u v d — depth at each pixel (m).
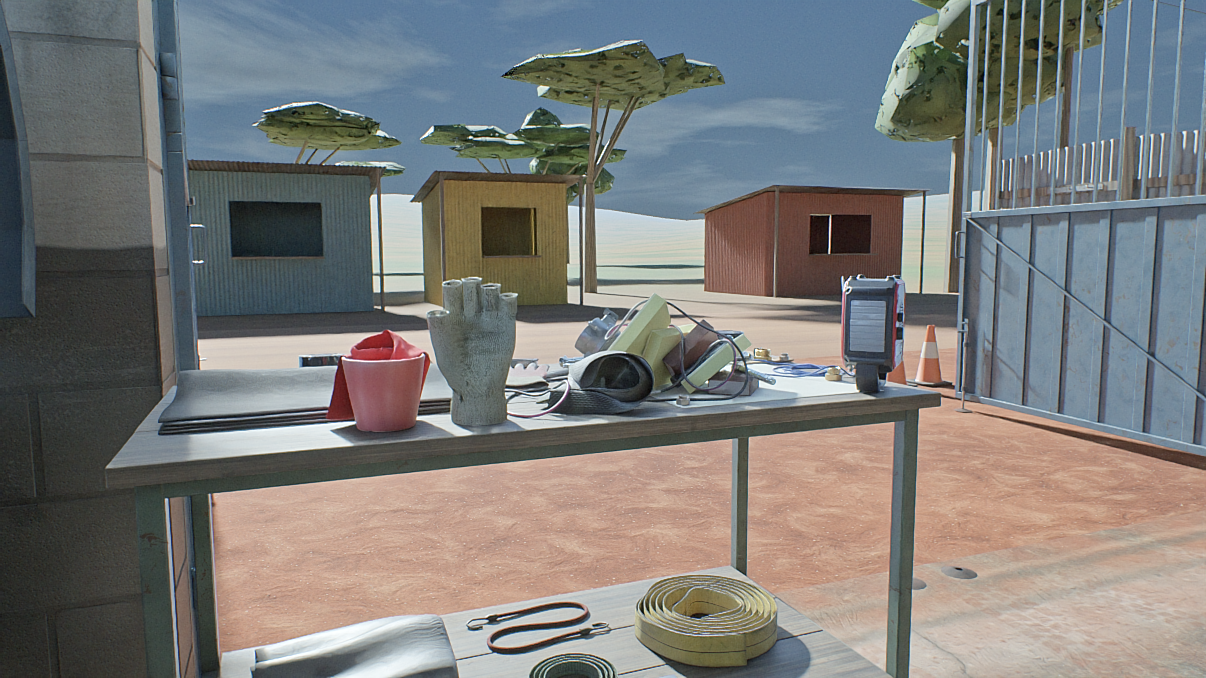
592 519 3.123
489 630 1.553
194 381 1.211
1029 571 2.576
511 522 3.093
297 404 1.144
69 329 1.401
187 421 1.055
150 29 1.534
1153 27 3.914
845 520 3.095
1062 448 4.211
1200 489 3.473
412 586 2.500
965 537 2.903
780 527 3.020
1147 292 3.999
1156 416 3.985
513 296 1.094
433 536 2.944
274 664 1.266
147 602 0.922
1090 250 4.311
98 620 1.462
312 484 3.623
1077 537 2.880
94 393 1.424
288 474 0.968
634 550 2.794
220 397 1.187
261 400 1.181
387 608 2.345
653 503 3.319
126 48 1.393
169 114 1.668
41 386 1.396
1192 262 3.786
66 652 1.447
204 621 1.430
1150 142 5.853
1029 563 2.642
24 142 1.271
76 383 1.415
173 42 1.659
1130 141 5.883
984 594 2.404
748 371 1.310
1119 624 2.206
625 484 3.596
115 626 1.473
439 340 1.071
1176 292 3.865
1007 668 1.976
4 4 1.324
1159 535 2.896
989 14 4.918
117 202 1.409
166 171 1.652
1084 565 2.623
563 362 1.608
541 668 1.369
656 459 4.031
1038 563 2.642
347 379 1.037
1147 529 2.959
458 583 2.521
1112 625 2.200
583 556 2.741
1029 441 4.371
